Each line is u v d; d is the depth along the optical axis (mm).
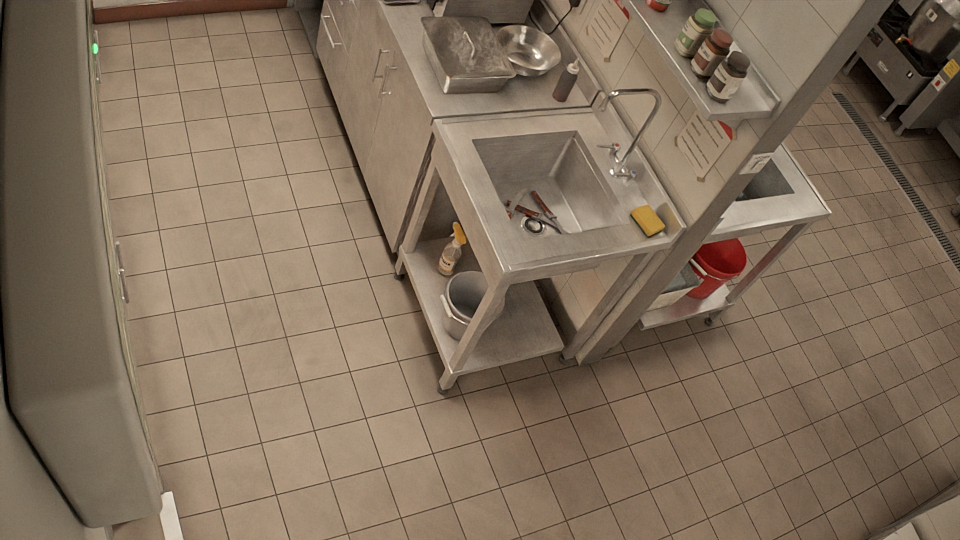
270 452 2616
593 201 2649
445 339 2852
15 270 258
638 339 3378
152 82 3382
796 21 1892
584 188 2684
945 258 4501
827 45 1820
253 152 3327
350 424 2767
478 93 2606
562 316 3264
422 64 2608
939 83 4684
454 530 2658
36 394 236
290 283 3018
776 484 3162
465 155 2429
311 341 2905
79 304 259
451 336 2860
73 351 249
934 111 4944
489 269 2341
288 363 2826
